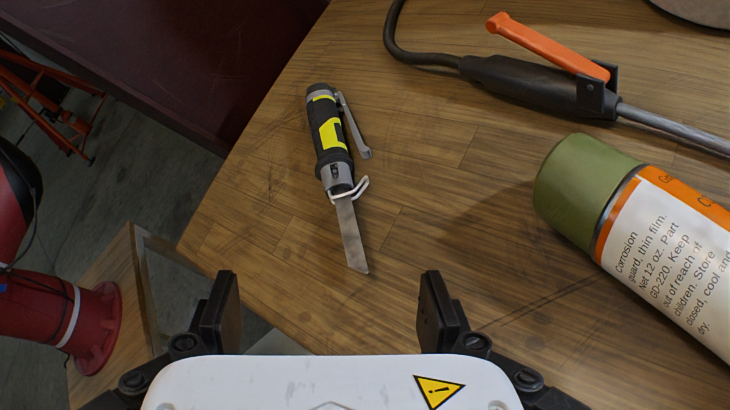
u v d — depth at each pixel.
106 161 3.213
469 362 0.126
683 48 0.307
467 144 0.377
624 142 0.305
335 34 0.551
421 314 0.193
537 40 0.316
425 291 0.186
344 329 0.359
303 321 0.383
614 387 0.243
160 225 2.343
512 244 0.319
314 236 0.419
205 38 0.818
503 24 0.327
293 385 0.114
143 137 2.985
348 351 0.349
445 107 0.407
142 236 0.983
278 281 0.417
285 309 0.399
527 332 0.287
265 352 1.405
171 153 2.630
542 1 0.404
